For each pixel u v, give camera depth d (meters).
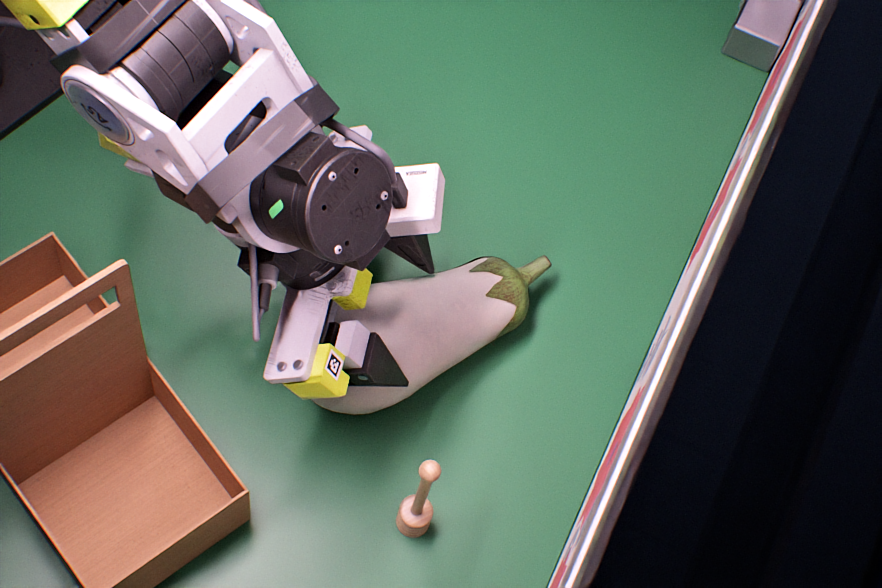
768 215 0.267
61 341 0.819
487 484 0.979
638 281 1.044
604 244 1.052
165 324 0.998
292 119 0.758
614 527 0.243
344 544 0.955
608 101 1.095
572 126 1.085
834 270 0.274
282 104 0.786
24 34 1.058
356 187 0.773
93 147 1.041
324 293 0.869
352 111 1.072
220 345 0.997
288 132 0.757
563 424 1.000
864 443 0.252
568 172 1.070
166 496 0.954
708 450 0.249
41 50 1.054
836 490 0.249
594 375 1.015
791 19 1.093
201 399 0.982
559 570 0.922
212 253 1.021
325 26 1.095
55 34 0.755
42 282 0.991
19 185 1.025
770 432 0.261
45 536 0.919
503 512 0.973
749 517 0.255
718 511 0.255
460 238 1.043
